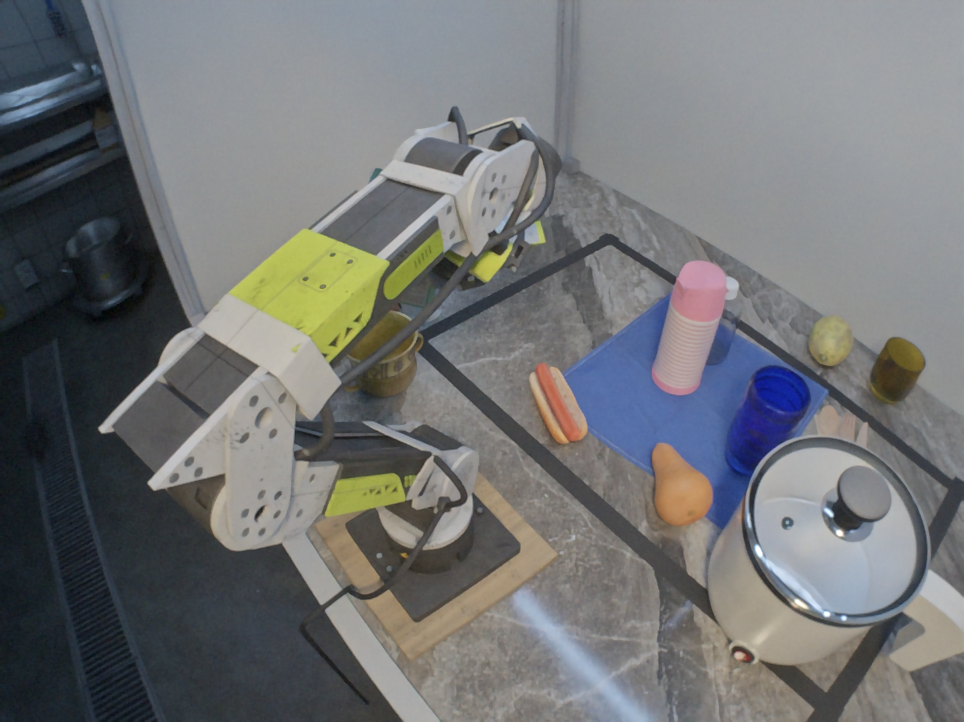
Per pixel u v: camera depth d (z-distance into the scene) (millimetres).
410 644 551
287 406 294
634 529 655
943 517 616
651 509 673
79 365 2116
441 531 563
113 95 630
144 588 1443
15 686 1205
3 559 1463
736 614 502
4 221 2053
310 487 347
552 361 855
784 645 463
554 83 1159
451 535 556
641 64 993
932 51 572
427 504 511
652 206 1150
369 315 324
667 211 1123
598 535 652
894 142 668
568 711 504
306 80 837
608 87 1088
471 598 589
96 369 2097
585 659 545
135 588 1439
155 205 769
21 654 1261
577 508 679
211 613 1408
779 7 711
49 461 1757
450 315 931
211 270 919
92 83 1815
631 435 753
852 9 624
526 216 456
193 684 1250
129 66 644
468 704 514
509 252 436
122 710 1279
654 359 851
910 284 741
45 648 1276
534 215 412
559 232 1095
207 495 291
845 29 647
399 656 552
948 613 399
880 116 668
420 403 803
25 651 1267
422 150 387
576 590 603
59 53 1856
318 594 606
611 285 979
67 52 1874
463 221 374
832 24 658
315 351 294
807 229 872
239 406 263
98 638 1323
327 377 306
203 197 838
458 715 505
